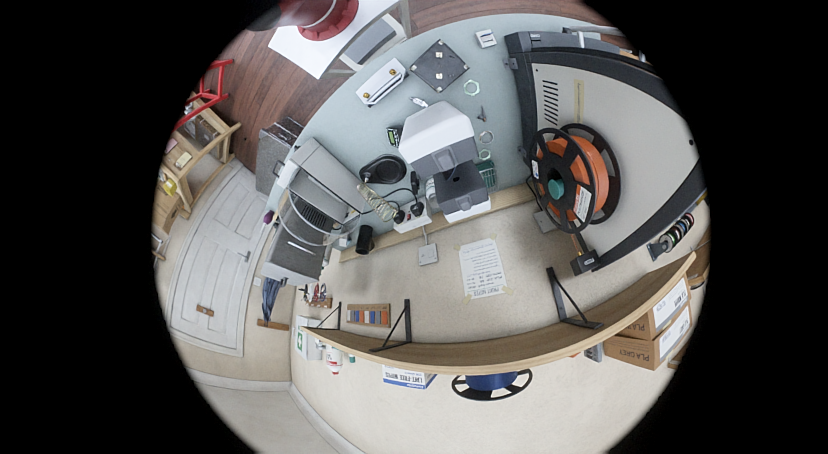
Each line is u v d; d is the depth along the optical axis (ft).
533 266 1.305
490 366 0.572
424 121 0.647
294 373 2.118
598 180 0.359
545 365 0.775
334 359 1.322
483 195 0.968
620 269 0.709
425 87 0.767
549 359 0.440
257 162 1.900
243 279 2.126
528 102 0.687
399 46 0.446
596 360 0.308
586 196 0.401
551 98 0.454
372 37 0.794
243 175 2.355
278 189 1.284
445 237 1.995
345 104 0.769
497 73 0.625
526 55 0.337
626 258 0.689
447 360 0.775
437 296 1.661
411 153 0.651
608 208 0.390
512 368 0.512
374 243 2.481
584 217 0.454
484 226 1.796
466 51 0.494
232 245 1.951
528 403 0.617
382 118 0.960
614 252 0.409
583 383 0.436
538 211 1.519
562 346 0.454
